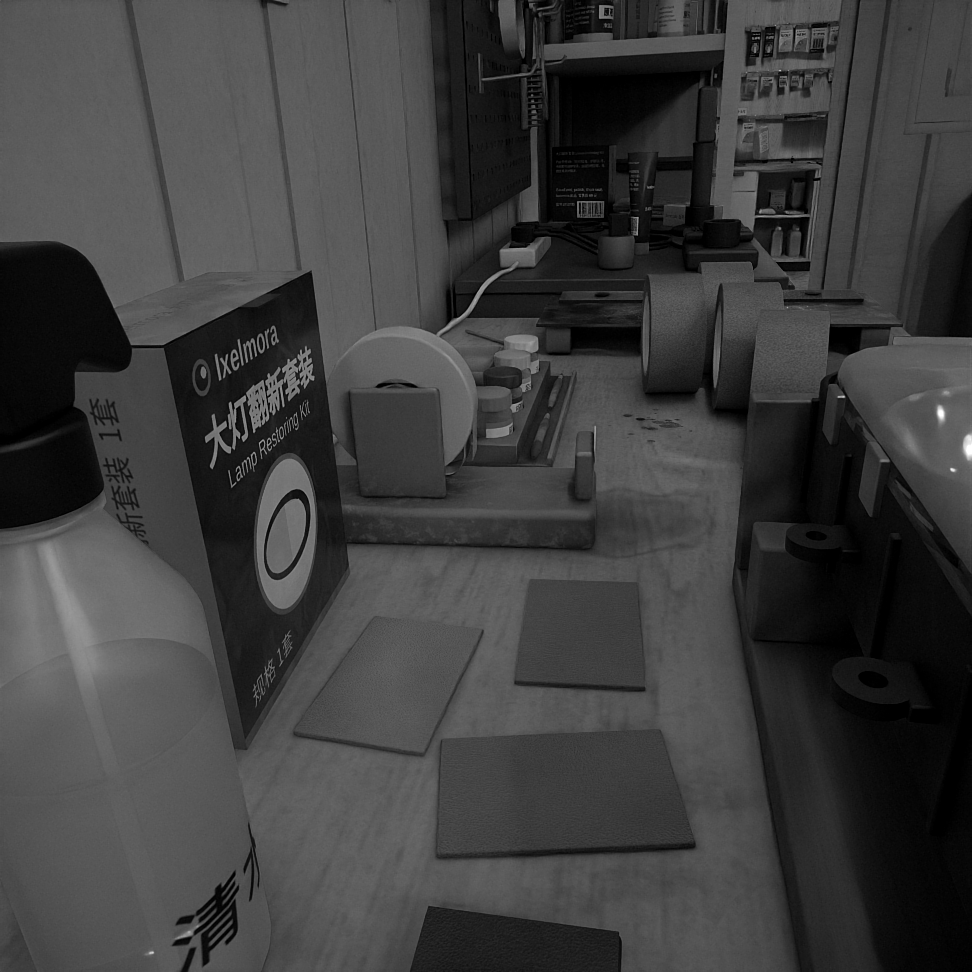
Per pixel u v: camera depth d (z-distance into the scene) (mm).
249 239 610
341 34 776
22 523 192
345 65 789
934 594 229
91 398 309
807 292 1014
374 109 877
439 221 1172
